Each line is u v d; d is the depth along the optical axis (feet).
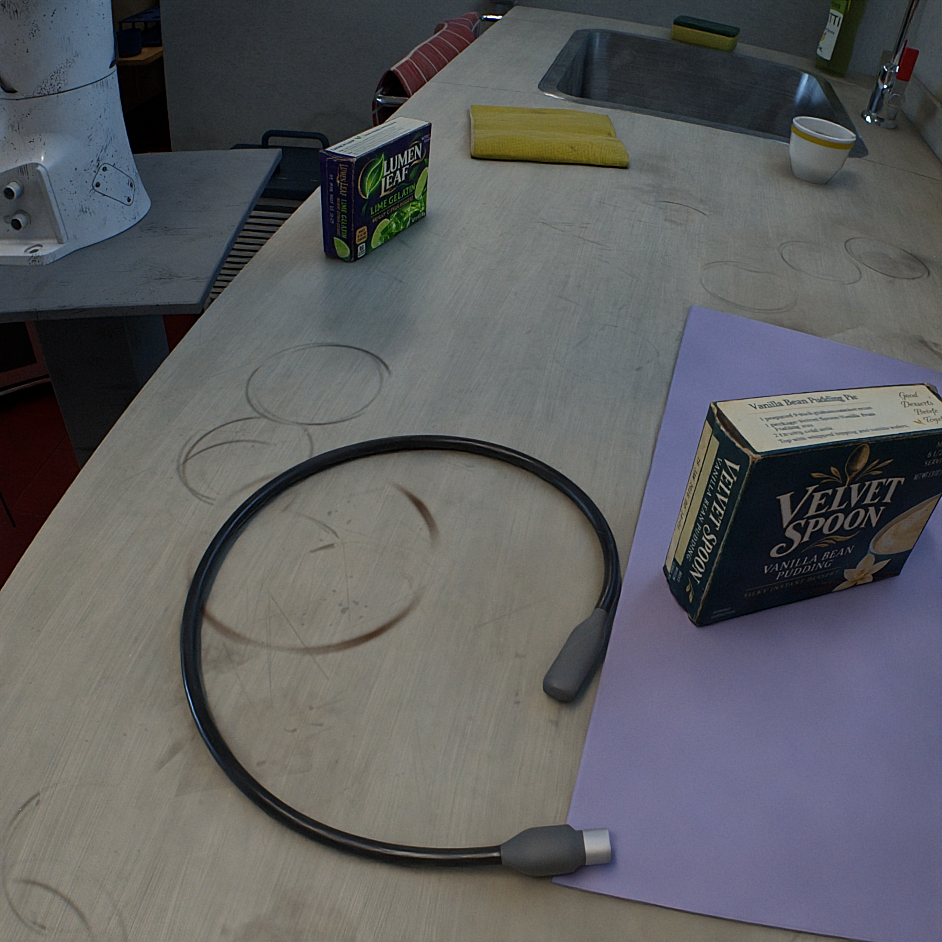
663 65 3.588
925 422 1.021
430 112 2.317
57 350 2.232
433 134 2.182
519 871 0.828
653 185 2.137
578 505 1.222
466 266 1.664
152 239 2.030
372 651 0.999
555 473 1.241
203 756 0.858
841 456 0.961
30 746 0.809
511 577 1.120
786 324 1.723
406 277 1.599
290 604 1.022
